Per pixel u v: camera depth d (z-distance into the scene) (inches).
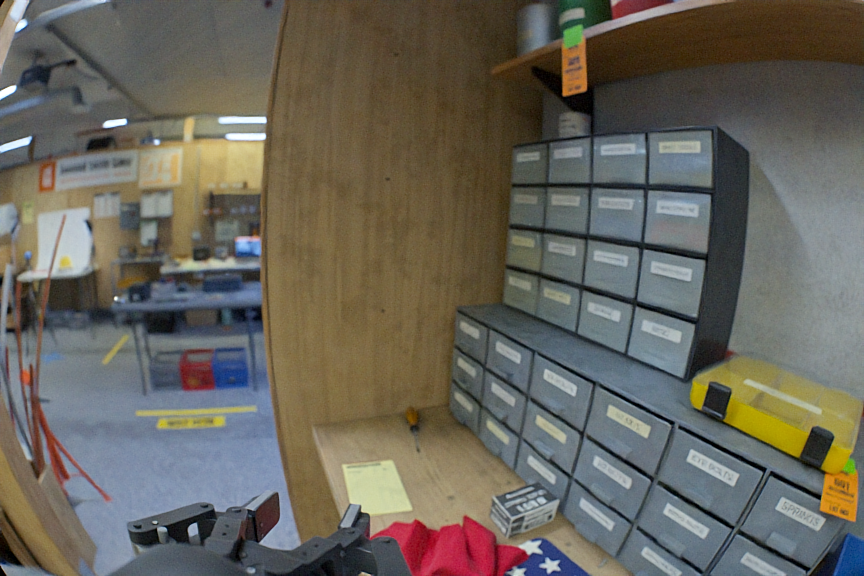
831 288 13.93
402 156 32.39
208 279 101.91
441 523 21.41
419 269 35.38
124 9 37.88
